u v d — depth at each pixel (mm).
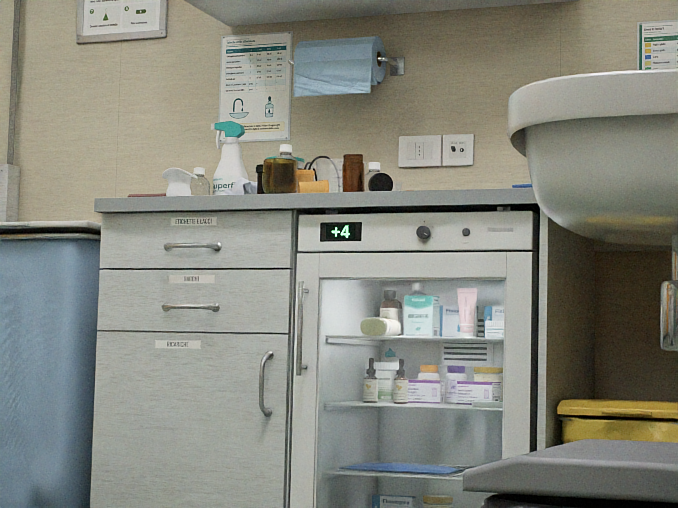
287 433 2998
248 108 3742
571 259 3063
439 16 3570
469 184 3499
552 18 3460
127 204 3151
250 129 3734
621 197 1514
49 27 4003
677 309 1695
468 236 2874
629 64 3379
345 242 2973
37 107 3993
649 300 3309
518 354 2813
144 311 3139
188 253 3112
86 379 3381
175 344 3102
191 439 3067
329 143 3649
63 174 3940
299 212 3068
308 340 2984
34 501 3381
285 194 3010
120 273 3171
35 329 3402
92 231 3456
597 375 3338
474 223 2872
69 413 3343
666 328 1705
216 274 3082
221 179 3586
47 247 3402
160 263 3136
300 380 2982
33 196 3970
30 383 3398
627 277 3333
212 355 3067
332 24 3678
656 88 1450
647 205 1517
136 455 3113
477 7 3527
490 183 3479
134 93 3879
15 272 3430
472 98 3517
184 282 3108
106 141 3898
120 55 3907
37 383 3393
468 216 2878
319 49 3520
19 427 3405
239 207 3047
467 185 3501
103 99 3915
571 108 1489
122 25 3908
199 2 3546
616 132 1492
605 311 3345
